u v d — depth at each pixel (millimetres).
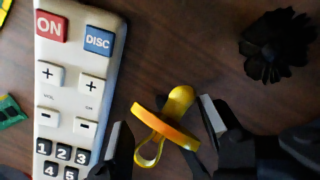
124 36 138
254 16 136
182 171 205
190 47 149
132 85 167
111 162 101
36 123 172
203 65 154
